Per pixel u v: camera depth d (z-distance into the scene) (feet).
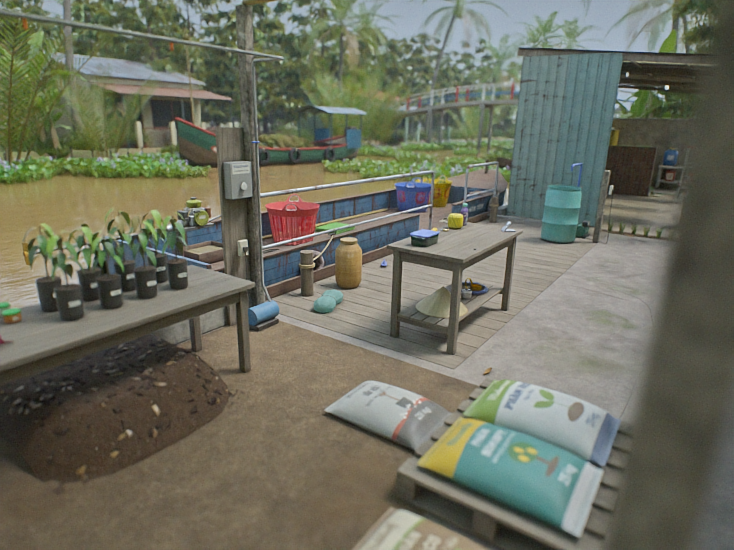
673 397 1.556
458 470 6.597
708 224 1.399
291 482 7.271
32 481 7.163
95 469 7.328
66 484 7.122
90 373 8.630
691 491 1.590
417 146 97.991
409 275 17.247
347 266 15.381
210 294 9.202
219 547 6.139
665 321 1.519
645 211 31.917
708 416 1.512
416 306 12.459
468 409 8.221
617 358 11.447
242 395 9.526
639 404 1.620
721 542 6.403
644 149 38.209
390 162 51.338
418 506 6.830
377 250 19.036
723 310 1.426
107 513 6.621
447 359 11.165
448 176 43.690
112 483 7.163
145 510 6.687
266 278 15.044
